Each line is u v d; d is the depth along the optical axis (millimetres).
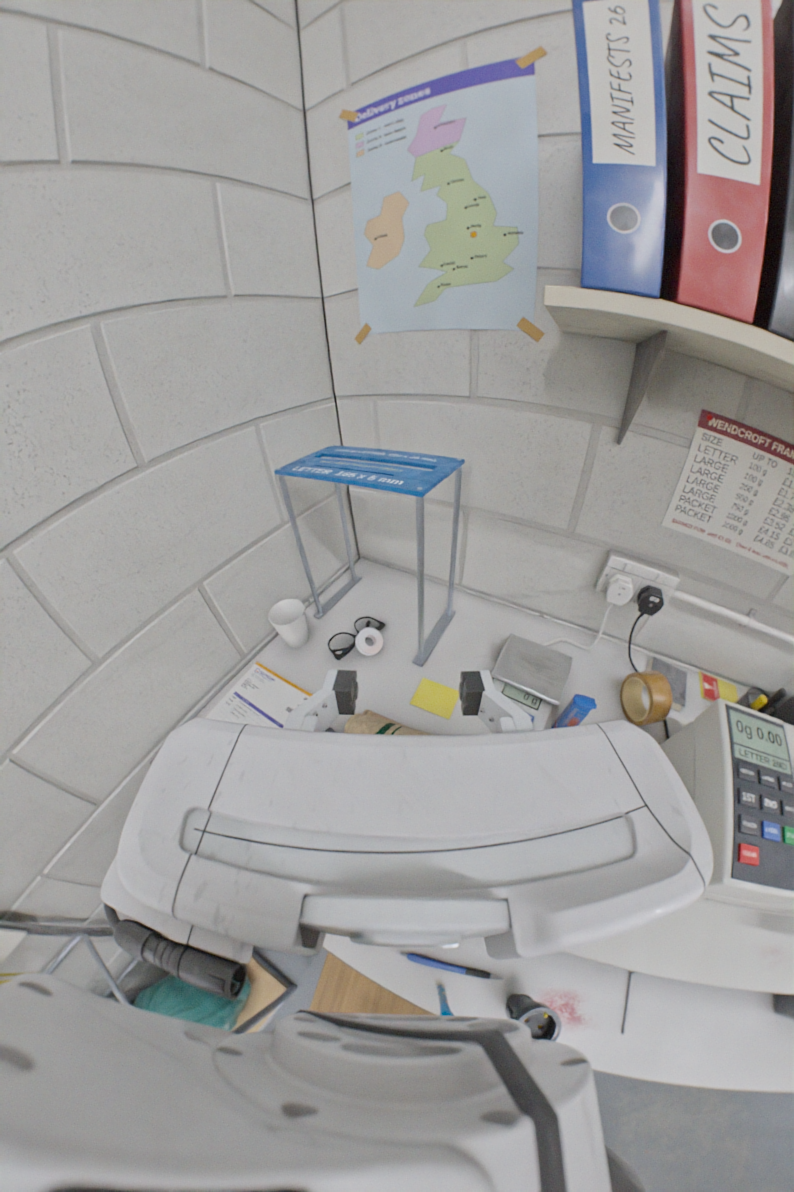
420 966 235
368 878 63
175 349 315
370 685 584
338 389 612
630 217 105
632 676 465
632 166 73
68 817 305
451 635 667
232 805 77
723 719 257
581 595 606
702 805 222
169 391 337
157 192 156
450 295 384
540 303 331
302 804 80
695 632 483
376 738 104
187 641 505
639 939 173
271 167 236
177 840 64
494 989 200
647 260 122
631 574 484
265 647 670
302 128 210
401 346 486
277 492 596
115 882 53
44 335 163
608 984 168
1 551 206
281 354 470
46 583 268
